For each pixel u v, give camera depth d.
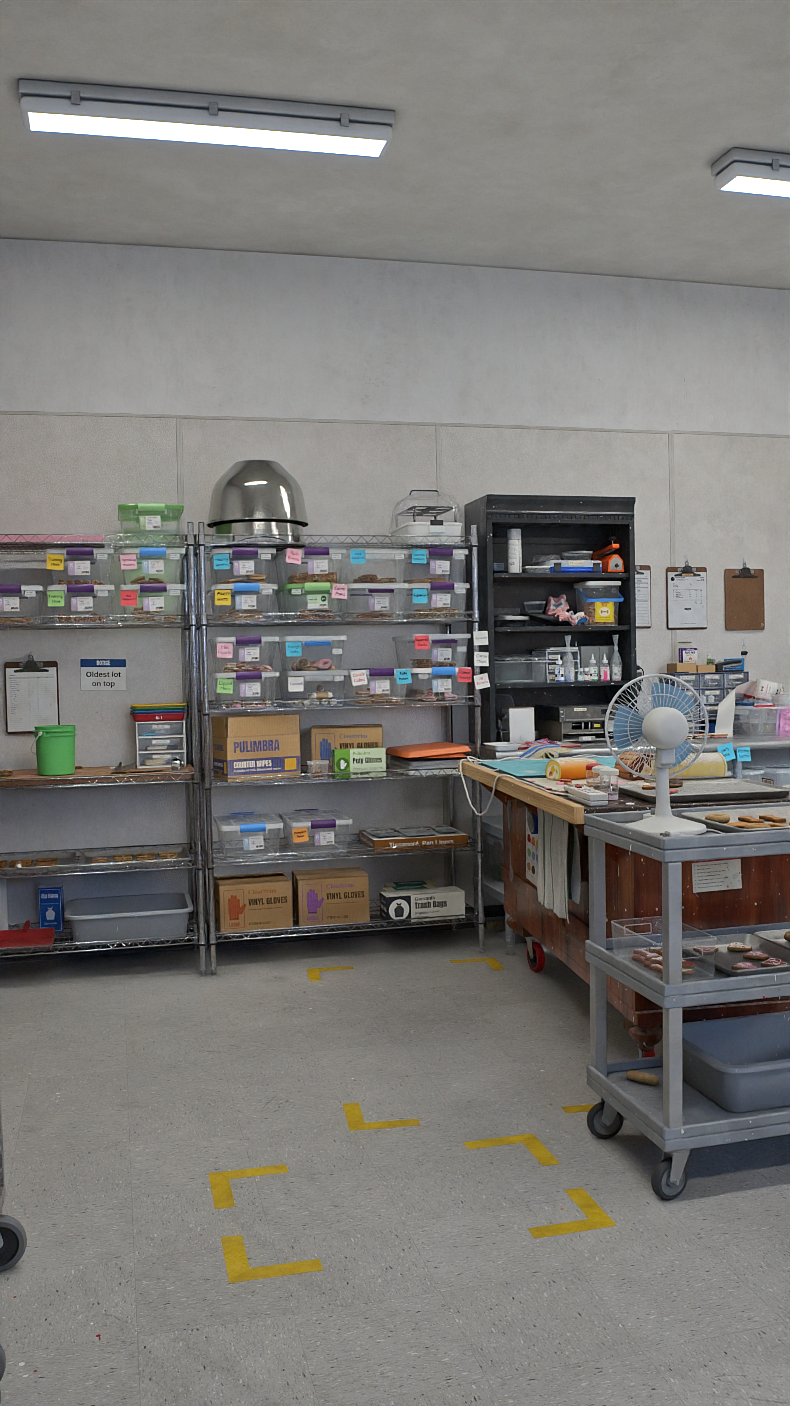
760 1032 3.092
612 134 4.039
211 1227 2.574
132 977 4.719
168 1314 2.218
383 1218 2.604
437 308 5.367
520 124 3.954
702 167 4.324
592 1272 2.344
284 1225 2.579
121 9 3.180
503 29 3.338
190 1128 3.144
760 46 3.440
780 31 3.353
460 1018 4.089
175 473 5.101
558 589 5.527
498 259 5.316
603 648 5.387
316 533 5.263
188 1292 2.298
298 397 5.222
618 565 5.282
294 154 4.159
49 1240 2.519
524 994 4.368
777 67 3.568
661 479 5.670
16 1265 2.409
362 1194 2.727
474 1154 2.941
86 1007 4.303
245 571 4.754
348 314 5.266
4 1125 3.176
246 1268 2.390
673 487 5.685
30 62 3.449
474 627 4.967
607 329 5.576
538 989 4.431
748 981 2.645
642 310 5.618
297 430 5.226
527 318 5.475
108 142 4.014
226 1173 2.855
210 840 4.718
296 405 5.221
